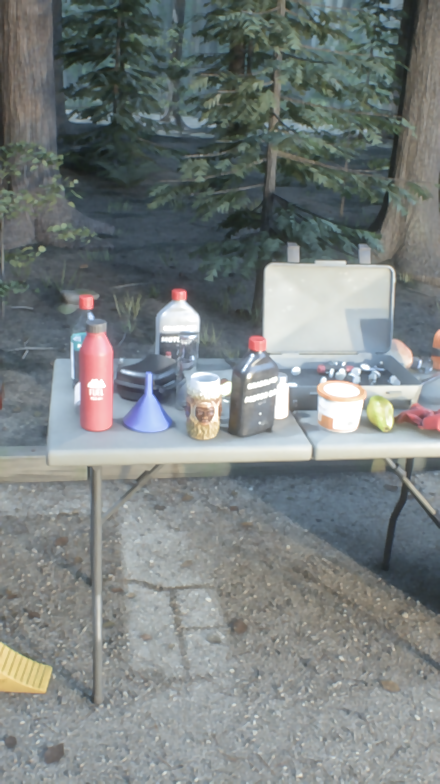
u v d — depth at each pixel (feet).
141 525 9.127
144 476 6.676
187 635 7.363
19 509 9.279
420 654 7.305
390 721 6.503
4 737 6.105
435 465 10.894
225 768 5.958
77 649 7.095
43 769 5.852
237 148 15.081
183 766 5.940
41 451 9.937
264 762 6.033
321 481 10.415
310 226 14.859
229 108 14.340
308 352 7.034
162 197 15.528
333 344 7.105
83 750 6.039
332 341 7.099
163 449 5.562
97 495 5.923
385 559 8.505
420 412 6.094
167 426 5.854
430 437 6.004
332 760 6.089
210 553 8.668
